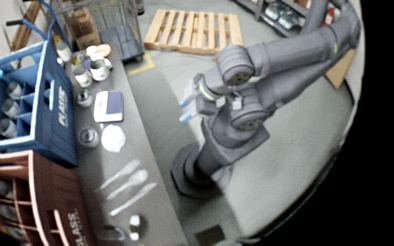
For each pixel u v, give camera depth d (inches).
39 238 10.21
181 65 77.00
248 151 19.16
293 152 38.12
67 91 27.58
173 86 69.43
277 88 13.62
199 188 38.74
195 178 38.54
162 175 45.15
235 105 15.57
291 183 29.94
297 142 40.01
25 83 27.75
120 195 17.14
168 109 62.17
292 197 24.92
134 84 73.28
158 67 78.30
